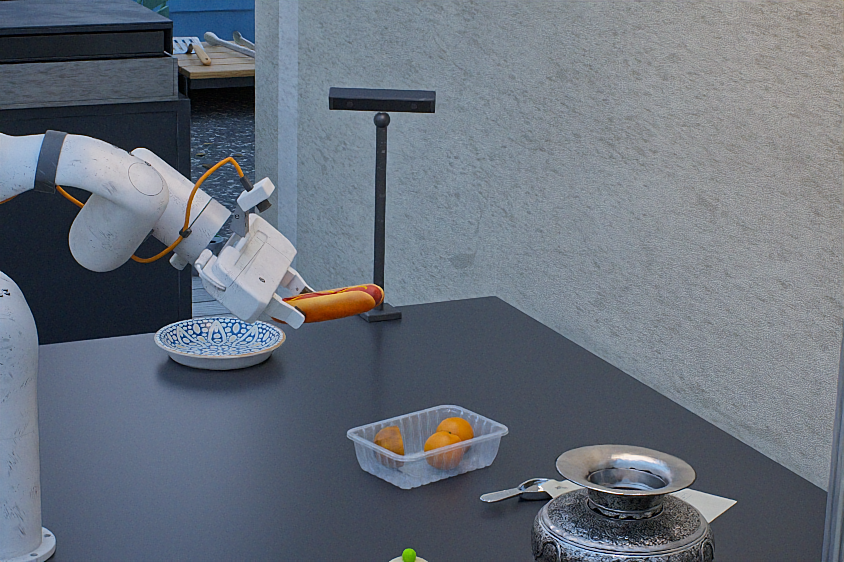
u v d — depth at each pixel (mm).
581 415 2725
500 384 2845
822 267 2533
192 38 4991
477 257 3532
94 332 4705
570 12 3116
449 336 3064
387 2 3819
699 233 2810
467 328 3107
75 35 4502
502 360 2954
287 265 2227
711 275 2789
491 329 3106
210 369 2875
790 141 2575
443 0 3570
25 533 2191
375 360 2938
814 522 2374
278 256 2229
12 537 2182
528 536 2310
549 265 3266
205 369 2876
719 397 2799
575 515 2070
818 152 2518
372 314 3127
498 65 3379
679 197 2853
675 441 2634
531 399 2785
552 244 3248
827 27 2476
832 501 2102
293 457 2539
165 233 2159
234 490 2425
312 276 4368
